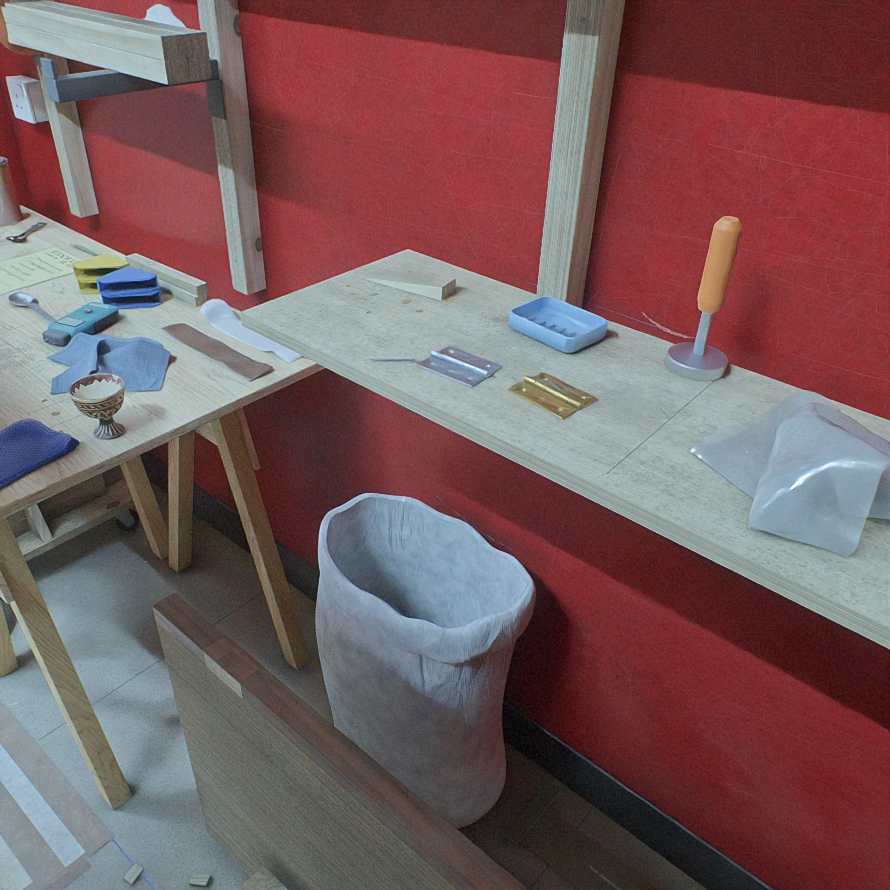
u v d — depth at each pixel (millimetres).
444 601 1500
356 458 1564
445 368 873
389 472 1510
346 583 1256
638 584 1205
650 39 860
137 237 1773
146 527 2005
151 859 1408
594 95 887
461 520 1394
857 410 830
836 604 601
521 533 1333
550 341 918
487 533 1393
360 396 1471
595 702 1389
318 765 935
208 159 1478
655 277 974
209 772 1249
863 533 667
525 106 994
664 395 843
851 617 597
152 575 1985
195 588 1952
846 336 854
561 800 1522
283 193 1375
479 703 1280
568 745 1495
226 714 1078
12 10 1292
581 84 885
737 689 1162
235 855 1354
